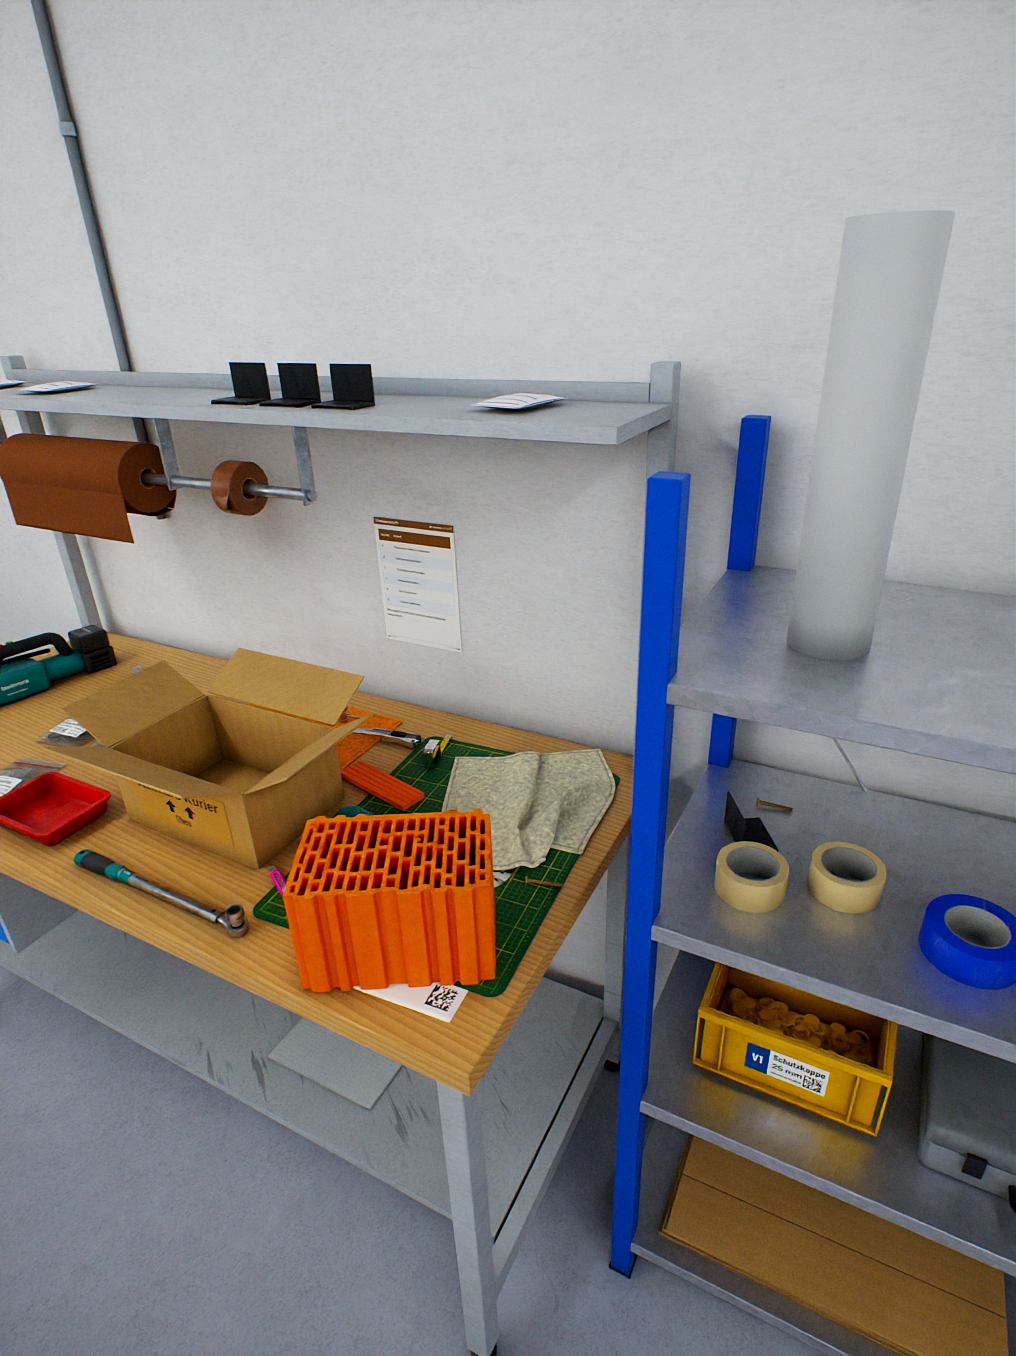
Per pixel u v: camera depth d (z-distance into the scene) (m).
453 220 1.368
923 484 1.199
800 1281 1.409
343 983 1.092
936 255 0.793
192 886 1.309
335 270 1.516
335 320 1.563
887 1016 1.005
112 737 1.435
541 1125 1.647
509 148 1.276
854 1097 1.219
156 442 1.948
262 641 2.075
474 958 1.080
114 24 1.517
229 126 1.494
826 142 1.080
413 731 1.752
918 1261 1.432
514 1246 1.444
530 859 1.332
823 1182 1.187
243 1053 1.827
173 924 1.230
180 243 1.661
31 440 1.655
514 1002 1.077
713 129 1.135
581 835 1.390
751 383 1.253
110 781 1.605
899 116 1.033
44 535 2.338
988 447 1.140
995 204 1.025
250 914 1.245
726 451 1.315
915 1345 1.319
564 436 1.092
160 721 1.505
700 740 1.574
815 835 1.303
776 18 1.050
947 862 1.233
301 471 1.362
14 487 1.688
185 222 1.633
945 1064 1.245
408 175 1.372
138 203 1.669
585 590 1.553
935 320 1.107
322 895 1.028
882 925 1.117
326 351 1.603
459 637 1.751
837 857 1.206
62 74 1.622
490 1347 1.409
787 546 1.334
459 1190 1.191
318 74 1.372
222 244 1.613
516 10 1.189
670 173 1.184
